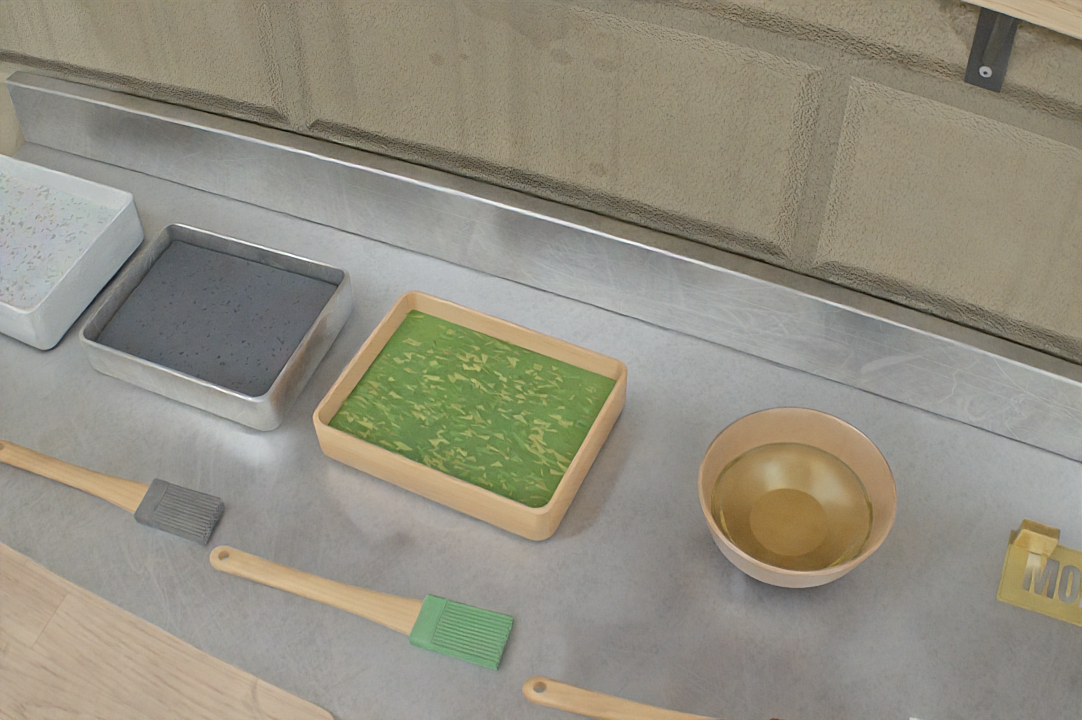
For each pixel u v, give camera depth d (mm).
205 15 864
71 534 763
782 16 669
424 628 711
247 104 926
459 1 760
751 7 674
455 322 858
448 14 773
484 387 817
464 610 720
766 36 685
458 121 848
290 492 788
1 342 879
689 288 838
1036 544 740
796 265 819
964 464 799
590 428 794
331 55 846
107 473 797
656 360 862
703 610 730
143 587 737
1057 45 598
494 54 785
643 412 831
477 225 880
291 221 962
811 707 684
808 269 817
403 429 794
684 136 774
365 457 776
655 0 699
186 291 880
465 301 901
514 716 684
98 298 909
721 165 779
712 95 738
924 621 719
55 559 749
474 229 885
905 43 646
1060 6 366
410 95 847
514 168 862
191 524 759
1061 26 372
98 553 754
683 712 684
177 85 942
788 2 660
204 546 759
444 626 713
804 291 797
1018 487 785
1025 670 692
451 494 760
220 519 773
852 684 693
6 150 1134
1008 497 780
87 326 837
